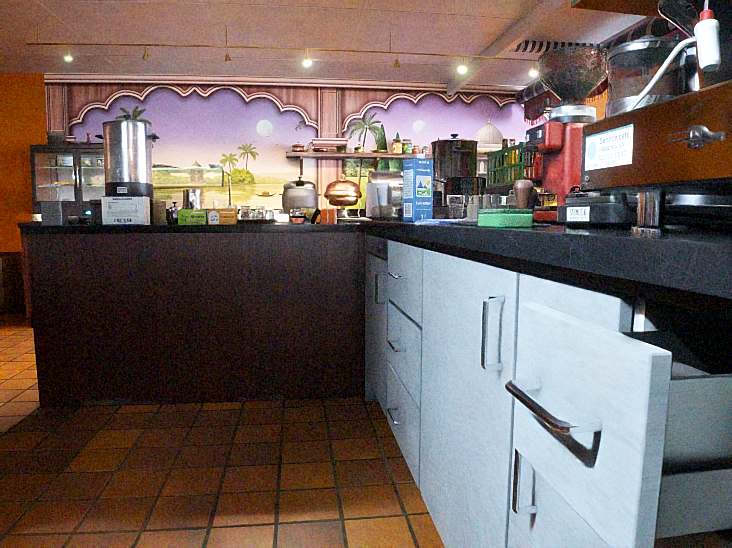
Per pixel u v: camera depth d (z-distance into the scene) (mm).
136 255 2526
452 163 2338
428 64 4725
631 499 345
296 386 2705
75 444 2138
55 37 3876
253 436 2252
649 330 547
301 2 3334
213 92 5079
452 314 1165
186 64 4689
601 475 381
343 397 2745
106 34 3853
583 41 4027
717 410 373
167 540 1502
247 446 2150
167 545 1478
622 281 559
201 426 2356
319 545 1492
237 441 2199
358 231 2656
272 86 5147
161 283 2557
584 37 3934
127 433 2260
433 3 3347
